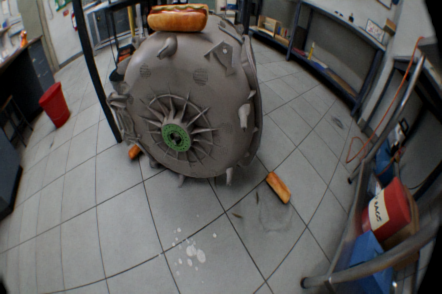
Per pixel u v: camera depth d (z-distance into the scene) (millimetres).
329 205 555
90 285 292
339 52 1326
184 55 285
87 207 489
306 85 1357
